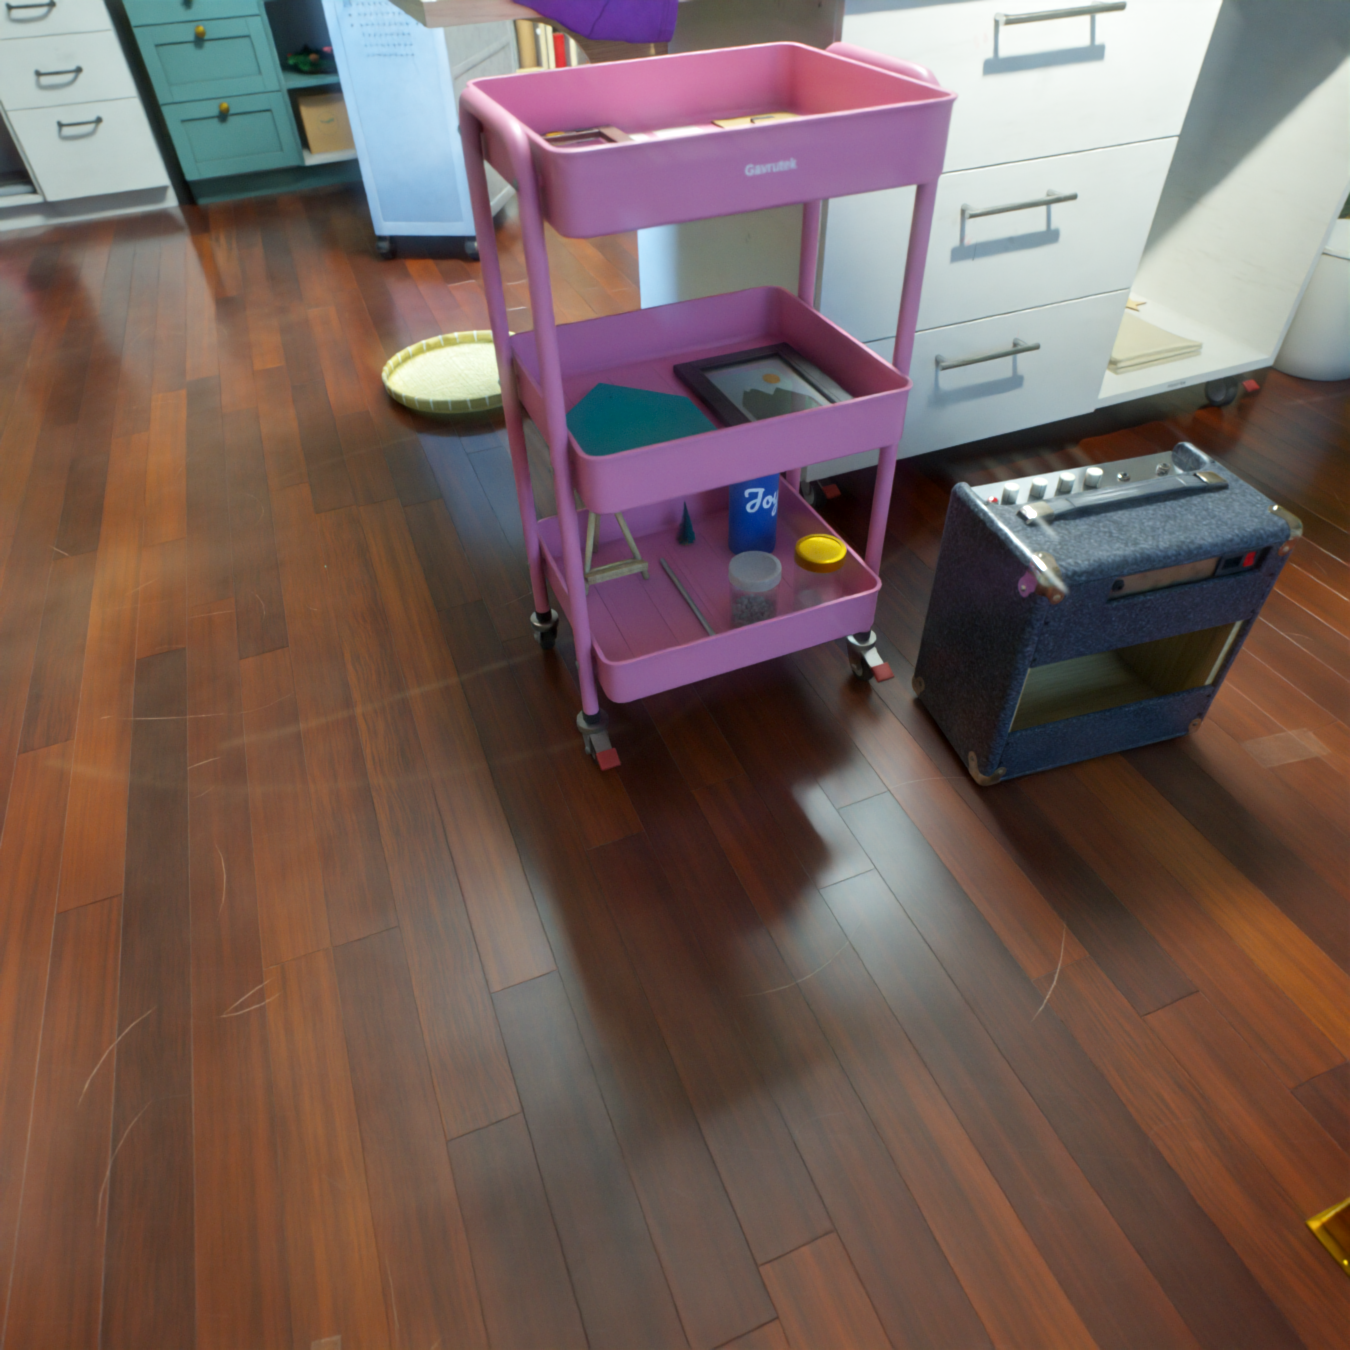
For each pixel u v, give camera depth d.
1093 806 1.221
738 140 0.799
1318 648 1.428
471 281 2.734
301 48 3.601
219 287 2.795
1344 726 1.308
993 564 1.086
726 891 1.148
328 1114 0.963
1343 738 1.291
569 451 1.013
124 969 1.097
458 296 2.648
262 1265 0.862
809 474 1.623
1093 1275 0.832
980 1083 0.962
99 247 3.136
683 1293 0.834
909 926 1.102
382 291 2.705
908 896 1.132
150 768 1.336
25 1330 0.832
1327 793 1.222
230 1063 1.007
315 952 1.105
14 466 2.020
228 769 1.329
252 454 2.013
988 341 1.581
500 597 1.601
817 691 1.401
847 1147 0.921
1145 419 1.975
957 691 1.238
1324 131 1.690
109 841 1.240
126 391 2.279
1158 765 1.268
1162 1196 0.877
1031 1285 0.828
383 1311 0.832
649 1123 0.946
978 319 1.548
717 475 1.023
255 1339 0.820
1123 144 1.438
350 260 2.921
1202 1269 0.833
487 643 1.512
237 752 1.353
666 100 1.081
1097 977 1.044
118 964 1.102
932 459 1.883
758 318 1.311
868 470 1.860
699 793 1.264
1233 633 1.164
